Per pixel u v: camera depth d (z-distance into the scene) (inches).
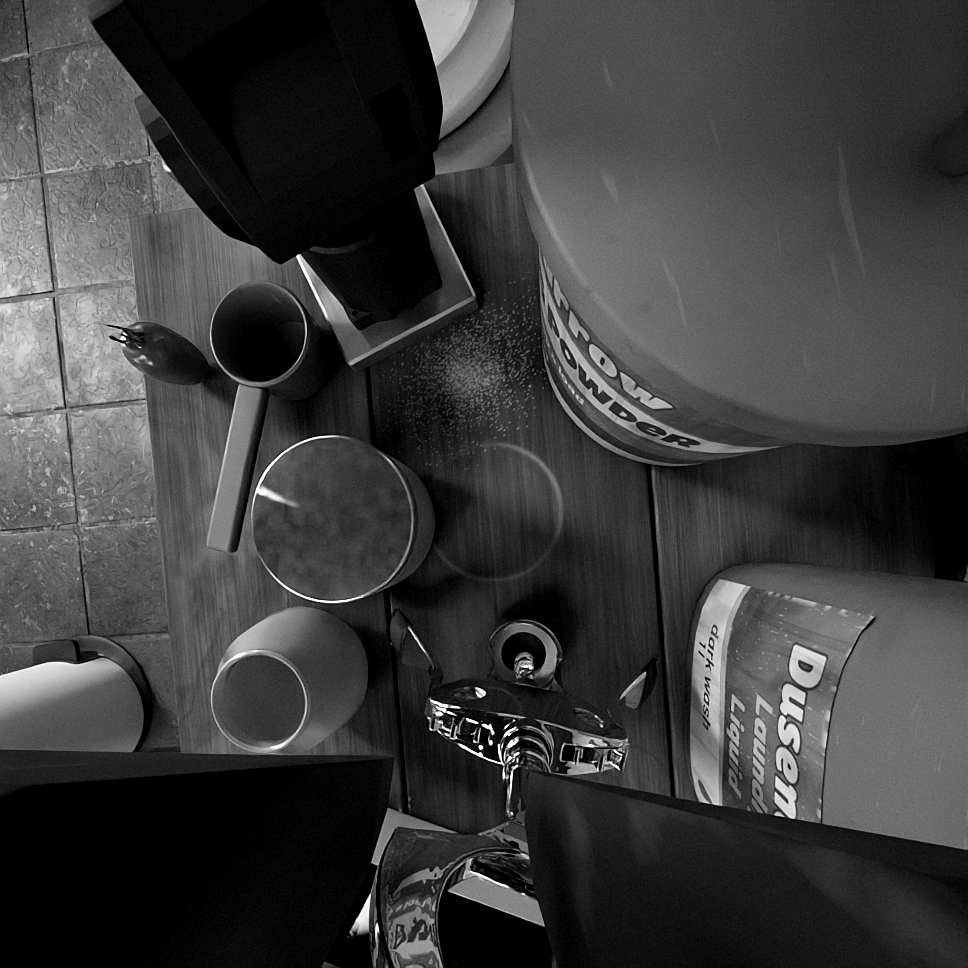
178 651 10.33
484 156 15.31
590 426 8.43
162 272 10.09
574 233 3.80
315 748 10.13
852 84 3.56
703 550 9.35
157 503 10.26
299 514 7.51
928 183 3.53
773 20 3.59
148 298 10.14
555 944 2.41
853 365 3.59
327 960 8.37
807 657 5.54
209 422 10.11
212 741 10.32
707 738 8.04
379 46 4.03
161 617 41.95
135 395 41.52
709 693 8.00
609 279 3.78
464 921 8.15
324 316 9.83
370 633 9.96
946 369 3.54
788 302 3.62
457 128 15.29
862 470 9.06
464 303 9.05
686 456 7.47
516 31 3.82
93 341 41.69
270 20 3.93
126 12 3.31
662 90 3.66
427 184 9.57
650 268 3.69
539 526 9.60
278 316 9.48
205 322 10.05
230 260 9.96
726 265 3.65
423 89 4.83
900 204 3.55
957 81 3.50
